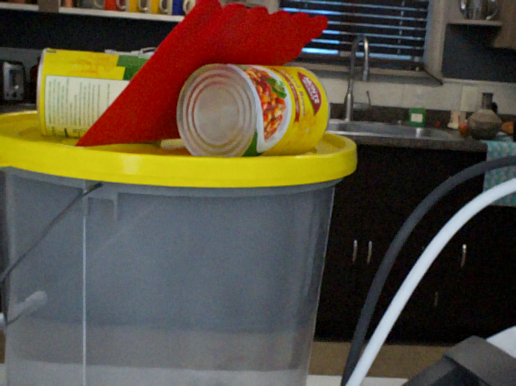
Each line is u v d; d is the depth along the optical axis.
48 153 0.506
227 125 0.544
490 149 3.097
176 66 0.541
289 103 0.560
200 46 0.533
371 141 3.062
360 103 3.563
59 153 0.503
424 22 3.662
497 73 3.690
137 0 3.293
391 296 3.215
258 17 0.540
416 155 3.110
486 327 3.280
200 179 0.498
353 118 3.663
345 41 3.675
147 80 0.535
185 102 0.566
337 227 3.145
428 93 3.680
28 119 0.700
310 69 3.589
